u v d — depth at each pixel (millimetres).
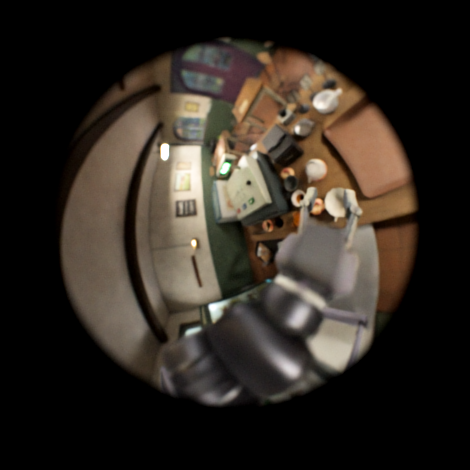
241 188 570
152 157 1705
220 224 2593
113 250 586
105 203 500
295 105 212
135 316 500
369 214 122
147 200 1746
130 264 816
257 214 567
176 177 2315
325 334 279
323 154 228
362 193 135
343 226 216
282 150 313
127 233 891
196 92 1033
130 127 543
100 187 392
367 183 110
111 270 470
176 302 1604
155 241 1793
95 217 358
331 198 241
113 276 470
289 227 475
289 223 473
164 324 986
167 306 1466
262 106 1127
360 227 178
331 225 263
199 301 1849
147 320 644
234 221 2786
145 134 1037
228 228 2662
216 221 2412
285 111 243
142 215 1497
